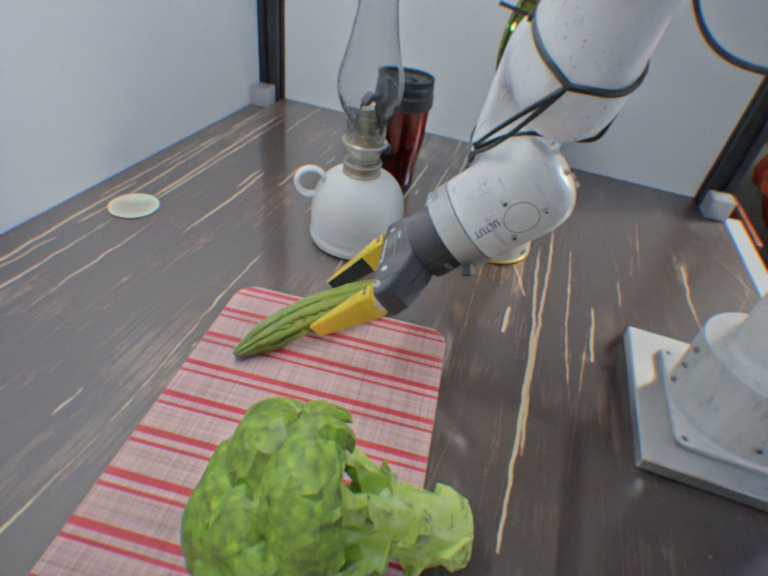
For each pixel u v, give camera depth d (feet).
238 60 2.988
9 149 1.801
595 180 2.956
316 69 3.238
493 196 1.220
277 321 1.529
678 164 2.861
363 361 1.576
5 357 1.427
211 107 2.871
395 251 1.427
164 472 1.209
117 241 1.921
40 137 1.903
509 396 1.544
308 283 1.861
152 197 2.189
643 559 1.191
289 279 1.866
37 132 1.885
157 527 1.107
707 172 2.836
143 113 2.376
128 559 1.050
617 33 0.945
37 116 1.866
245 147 2.725
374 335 1.675
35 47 1.781
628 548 1.207
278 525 0.728
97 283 1.719
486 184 1.229
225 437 1.304
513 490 1.292
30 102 1.824
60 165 2.024
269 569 0.735
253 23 3.023
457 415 1.461
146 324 1.596
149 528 1.104
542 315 1.881
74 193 2.131
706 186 2.795
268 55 3.183
